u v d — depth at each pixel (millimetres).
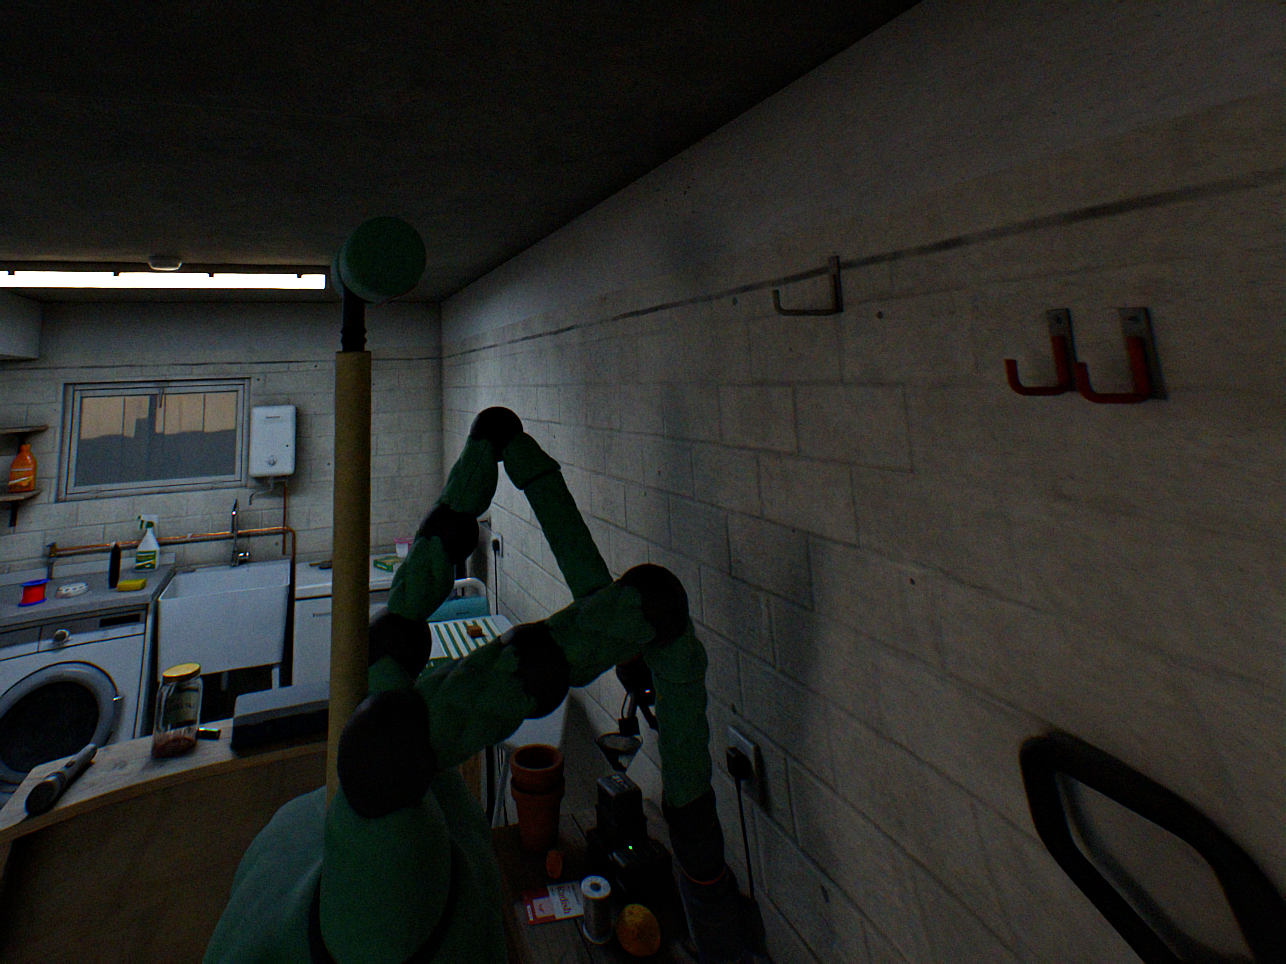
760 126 1440
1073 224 878
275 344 4394
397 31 1112
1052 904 968
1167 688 829
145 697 3502
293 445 4161
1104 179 851
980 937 1056
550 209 2257
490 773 3345
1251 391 754
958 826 1054
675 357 1747
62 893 1651
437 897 899
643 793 1909
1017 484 939
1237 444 763
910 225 1091
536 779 1676
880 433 1143
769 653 1407
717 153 1584
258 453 4102
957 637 1025
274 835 1076
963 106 1013
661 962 1425
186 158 1685
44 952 1642
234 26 1089
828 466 1251
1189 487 792
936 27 1058
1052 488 901
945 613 1040
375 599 3774
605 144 1658
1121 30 848
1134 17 839
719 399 1566
